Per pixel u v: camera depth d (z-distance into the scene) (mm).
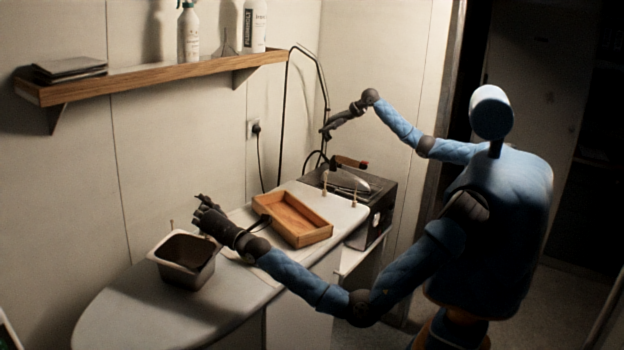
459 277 1021
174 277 1031
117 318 909
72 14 936
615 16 2198
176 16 1227
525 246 913
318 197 1634
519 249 918
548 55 2336
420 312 2221
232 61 1216
